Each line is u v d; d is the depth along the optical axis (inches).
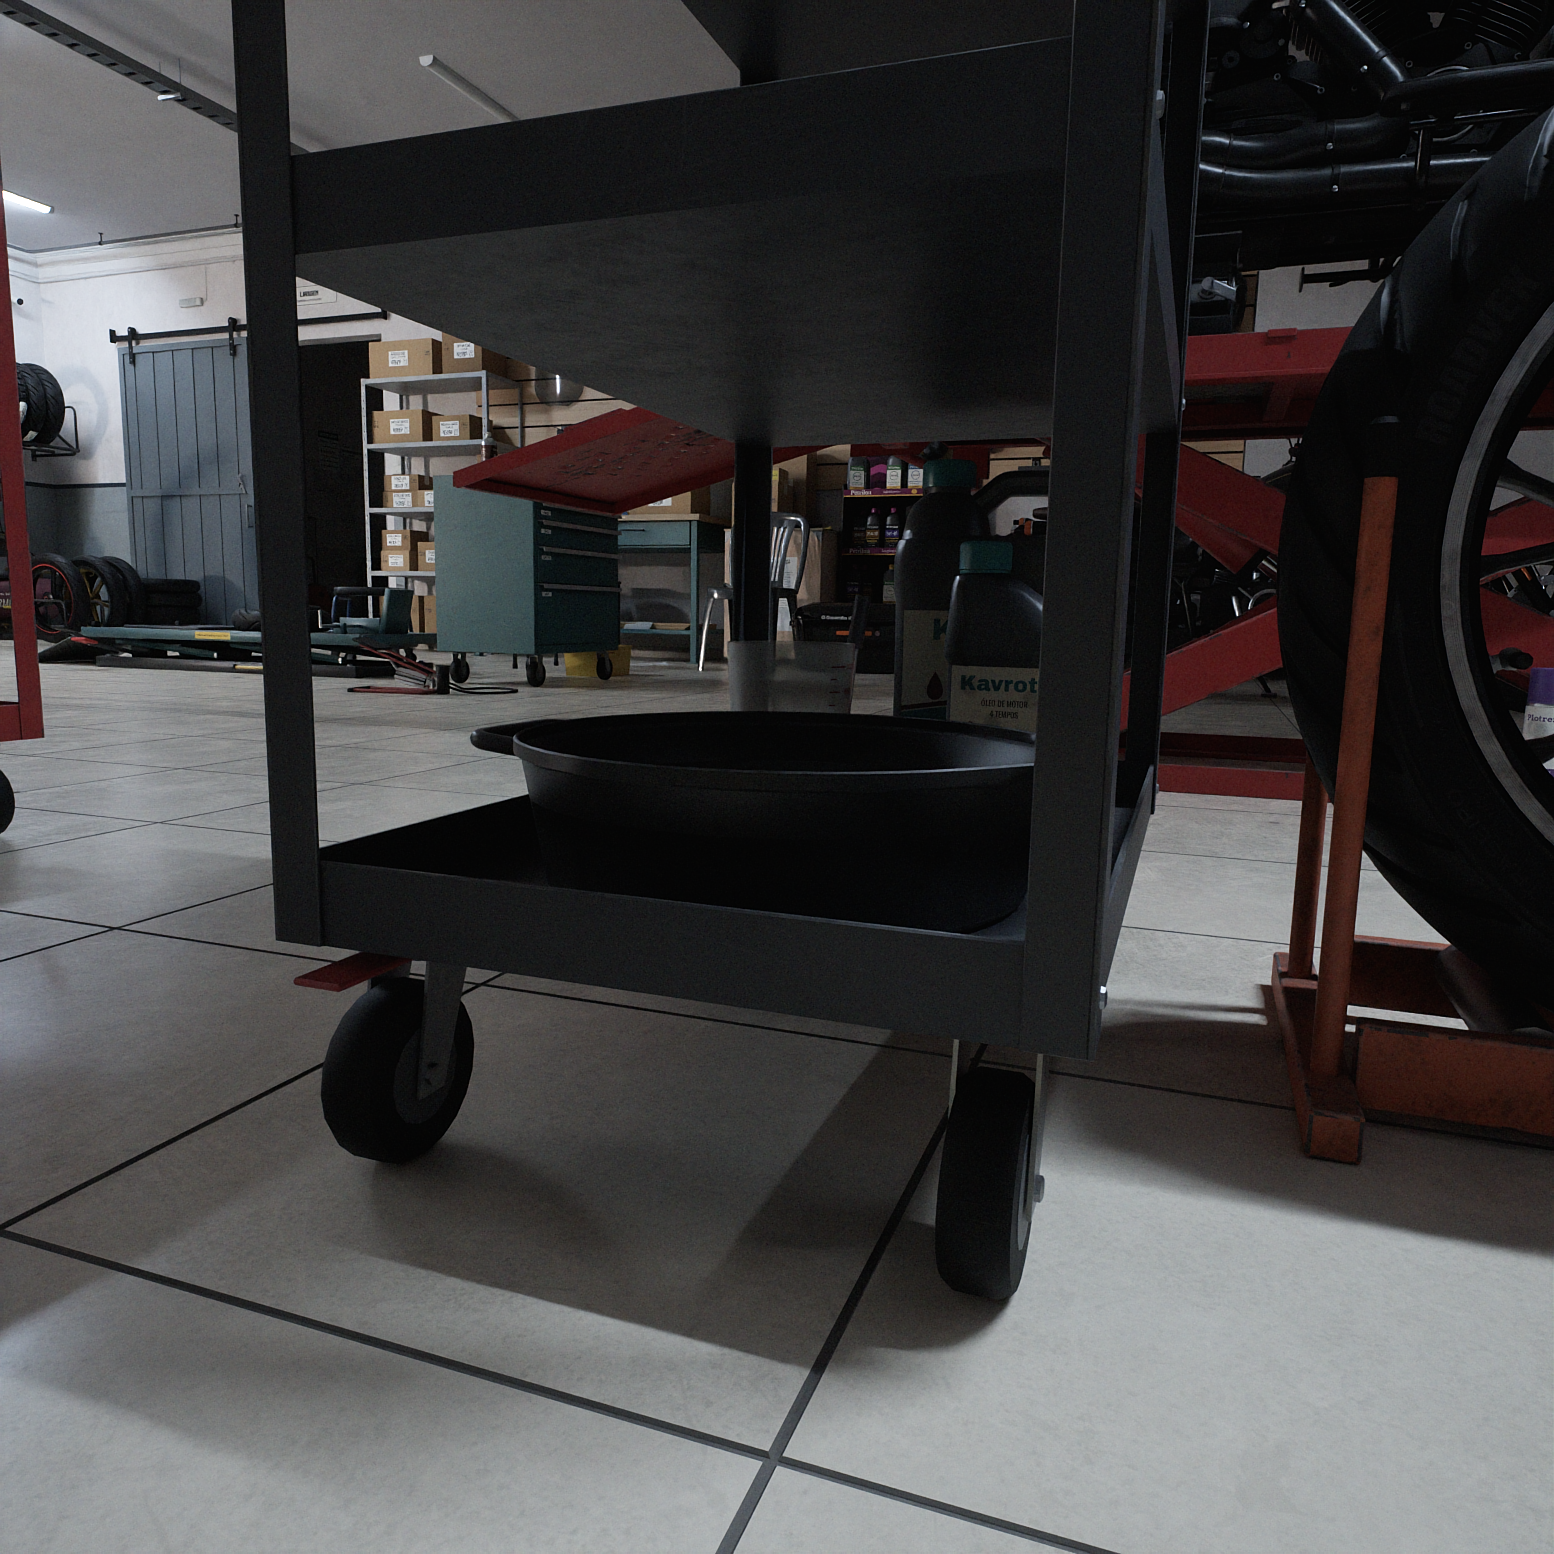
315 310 321.57
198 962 38.62
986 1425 17.19
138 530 352.87
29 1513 15.21
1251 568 87.24
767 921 19.85
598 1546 14.85
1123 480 16.76
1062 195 17.76
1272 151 75.37
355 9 204.82
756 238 20.07
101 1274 20.63
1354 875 26.95
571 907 21.23
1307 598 28.02
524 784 78.88
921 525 37.92
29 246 345.85
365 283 23.32
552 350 29.06
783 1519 15.33
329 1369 18.19
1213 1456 16.64
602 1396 17.67
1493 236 24.91
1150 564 40.95
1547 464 220.51
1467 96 67.67
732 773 21.76
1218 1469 16.38
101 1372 18.02
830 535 257.38
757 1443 16.73
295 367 21.69
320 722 117.85
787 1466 16.39
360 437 495.02
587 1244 21.90
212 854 55.21
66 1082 28.82
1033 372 30.65
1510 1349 19.22
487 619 175.50
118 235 333.92
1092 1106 28.51
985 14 38.24
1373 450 25.66
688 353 29.13
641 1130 26.74
